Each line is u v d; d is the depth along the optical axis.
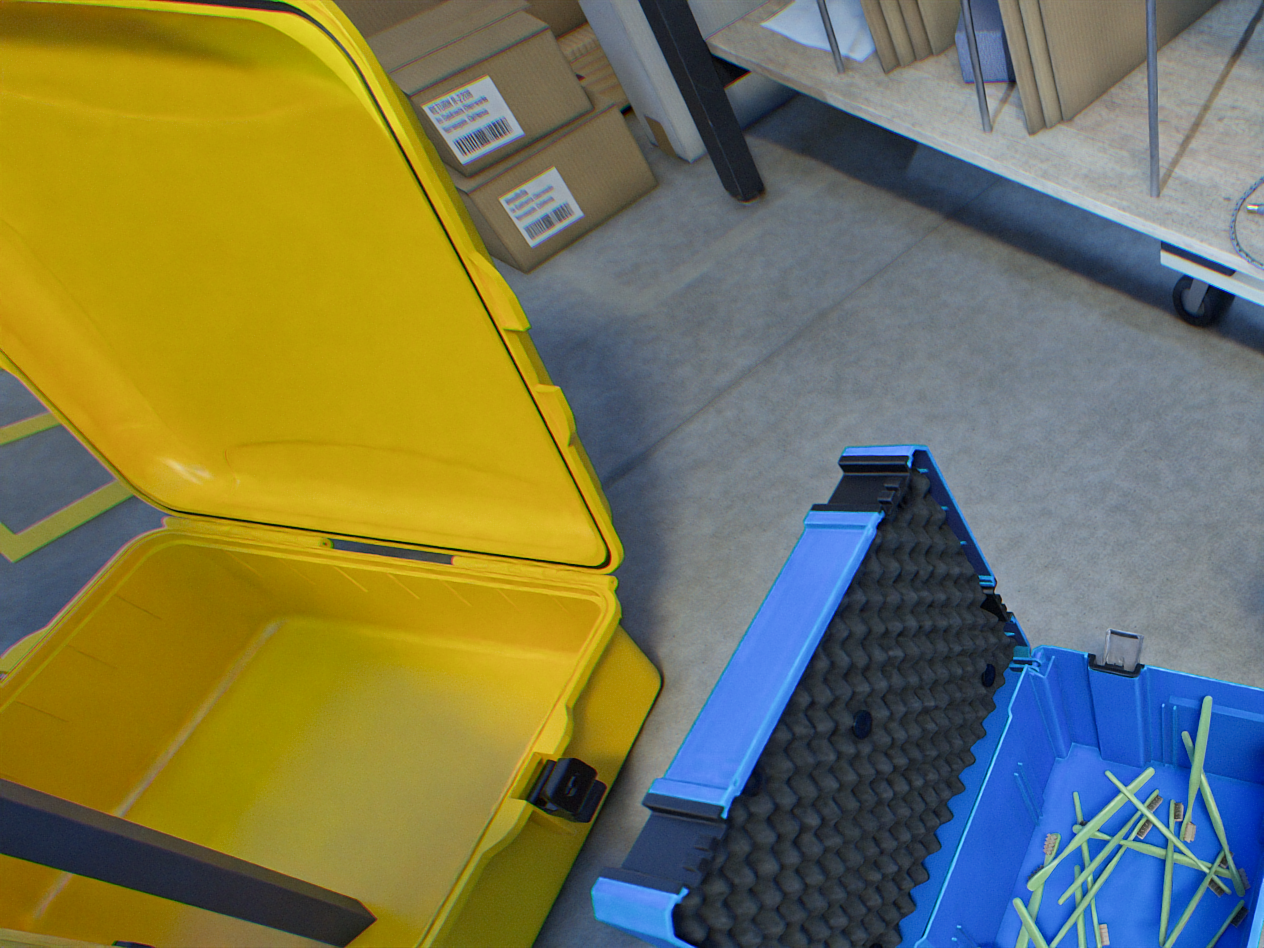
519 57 1.368
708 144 1.473
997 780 0.820
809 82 1.294
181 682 1.076
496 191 1.410
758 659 0.575
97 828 0.729
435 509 1.015
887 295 1.423
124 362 0.960
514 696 1.086
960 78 1.278
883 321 1.394
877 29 1.254
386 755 1.056
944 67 1.294
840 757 0.633
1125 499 1.193
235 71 0.726
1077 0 1.140
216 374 0.946
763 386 1.339
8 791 0.688
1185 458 1.222
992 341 1.357
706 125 1.437
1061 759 1.012
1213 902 0.925
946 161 1.589
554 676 1.097
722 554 1.188
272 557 1.029
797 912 0.606
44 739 0.974
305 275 0.841
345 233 0.802
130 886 0.768
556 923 0.958
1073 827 0.943
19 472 1.324
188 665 1.080
